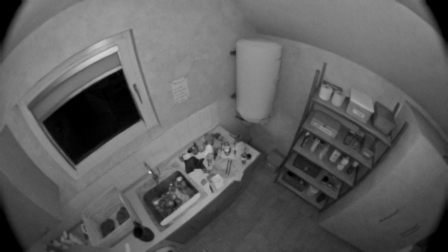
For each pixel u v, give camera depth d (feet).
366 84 2.990
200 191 3.968
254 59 3.833
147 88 3.213
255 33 4.921
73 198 2.310
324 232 4.668
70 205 2.227
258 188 6.918
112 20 1.778
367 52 2.198
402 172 1.539
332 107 3.268
